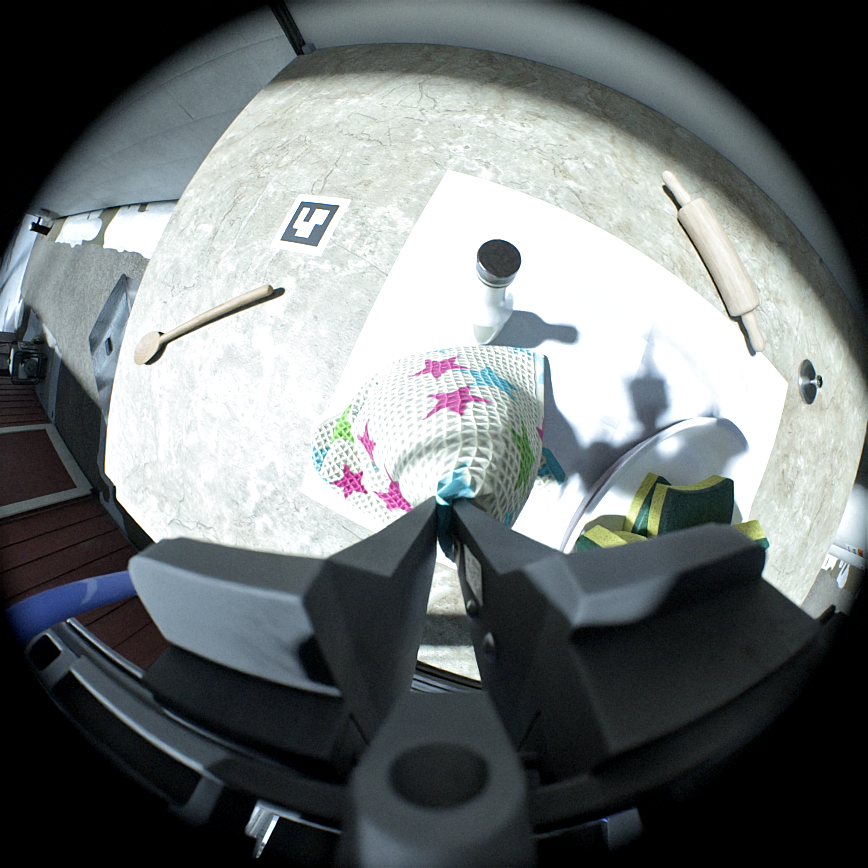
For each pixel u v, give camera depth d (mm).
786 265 172
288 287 264
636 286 221
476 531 62
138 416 312
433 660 286
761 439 210
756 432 211
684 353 220
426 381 176
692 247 203
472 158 226
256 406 280
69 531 1097
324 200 250
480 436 112
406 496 142
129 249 1285
